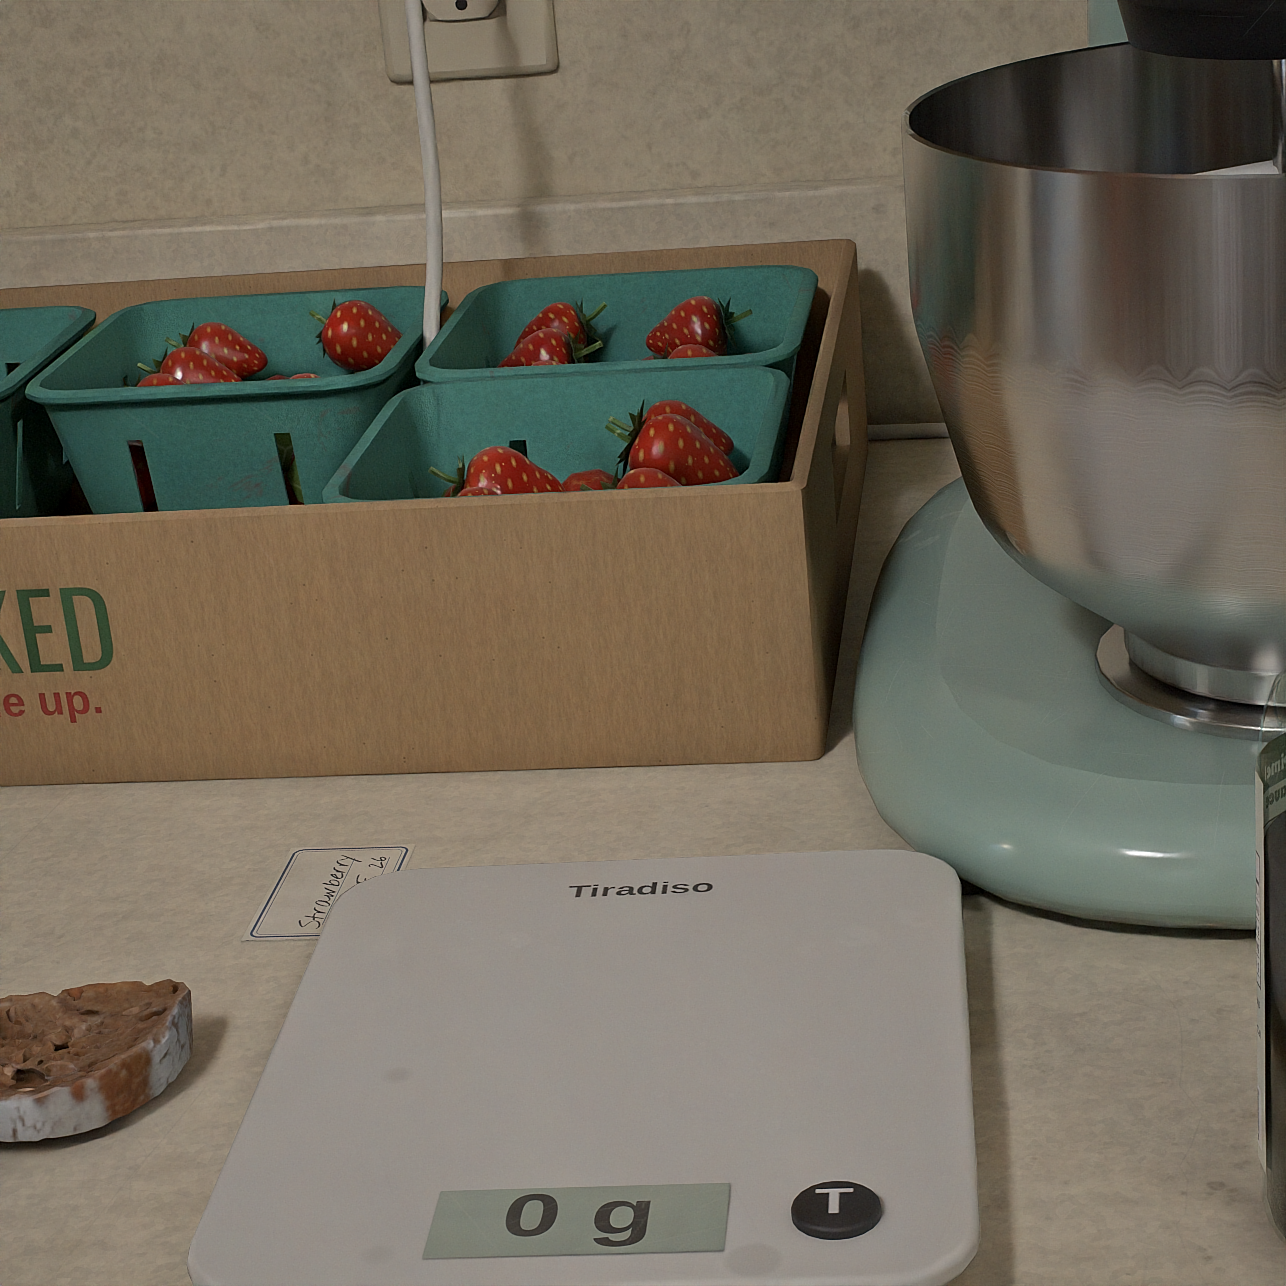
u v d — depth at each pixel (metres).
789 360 0.959
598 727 0.792
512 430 0.911
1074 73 0.763
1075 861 0.660
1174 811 0.659
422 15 0.975
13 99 1.109
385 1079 0.602
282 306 1.055
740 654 0.778
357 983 0.646
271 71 1.090
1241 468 0.620
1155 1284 0.535
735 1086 0.586
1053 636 0.766
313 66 1.087
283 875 0.747
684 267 1.046
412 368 1.000
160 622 0.797
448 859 0.748
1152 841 0.655
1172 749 0.687
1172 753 0.685
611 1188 0.552
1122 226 0.608
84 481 0.969
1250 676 0.690
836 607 0.860
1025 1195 0.569
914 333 1.072
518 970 0.645
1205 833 0.653
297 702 0.801
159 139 1.107
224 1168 0.573
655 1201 0.546
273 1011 0.674
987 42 1.047
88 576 0.794
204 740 0.809
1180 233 0.601
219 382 1.000
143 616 0.797
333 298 1.052
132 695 0.807
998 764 0.692
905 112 0.696
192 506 0.965
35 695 0.811
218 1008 0.678
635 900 0.674
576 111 1.079
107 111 1.106
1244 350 0.605
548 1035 0.614
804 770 0.783
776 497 0.760
